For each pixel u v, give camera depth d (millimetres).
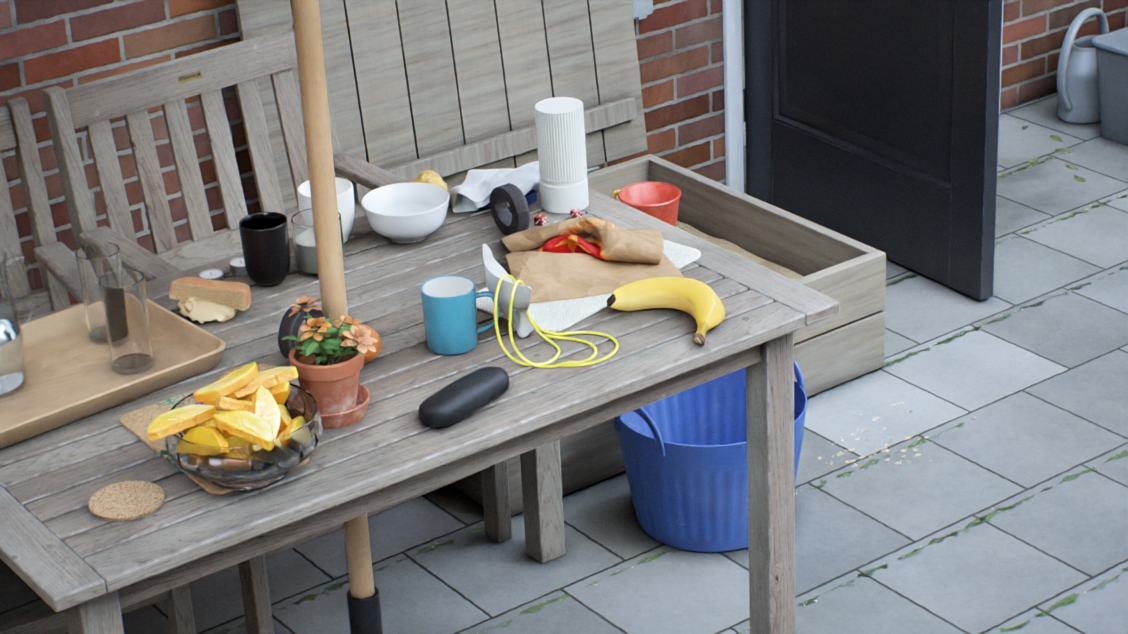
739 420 4474
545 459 4175
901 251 5390
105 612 2912
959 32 5013
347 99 4894
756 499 3634
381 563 4282
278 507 2982
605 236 3615
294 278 3656
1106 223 5598
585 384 3268
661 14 5493
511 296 3308
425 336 3438
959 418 4708
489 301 3532
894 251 5412
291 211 4384
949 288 5291
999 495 4413
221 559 3017
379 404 3240
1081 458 4532
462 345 3368
